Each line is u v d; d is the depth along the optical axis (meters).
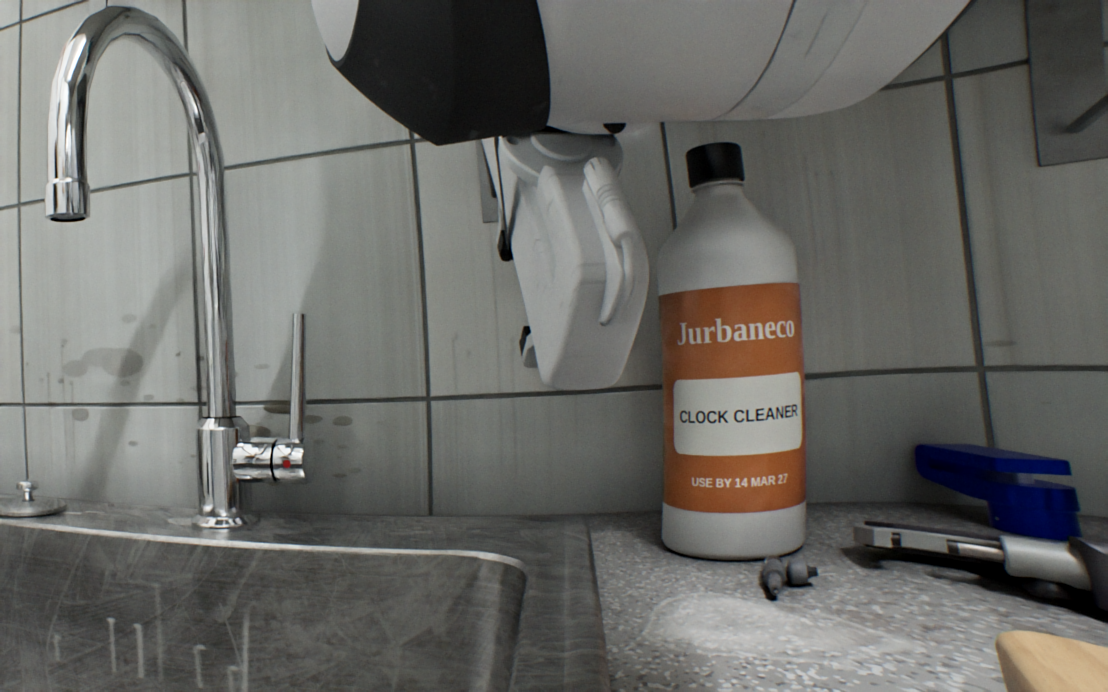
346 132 0.608
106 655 0.550
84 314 0.721
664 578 0.336
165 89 0.689
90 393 0.714
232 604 0.507
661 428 0.485
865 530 0.302
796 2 0.139
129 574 0.548
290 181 0.629
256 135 0.645
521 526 0.486
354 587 0.470
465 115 0.170
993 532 0.338
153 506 0.650
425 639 0.444
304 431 0.543
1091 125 0.374
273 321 0.632
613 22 0.147
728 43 0.147
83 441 0.716
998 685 0.201
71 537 0.575
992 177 0.389
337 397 0.604
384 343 0.588
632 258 0.254
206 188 0.575
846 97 0.161
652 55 0.152
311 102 0.623
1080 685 0.149
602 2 0.144
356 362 0.598
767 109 0.169
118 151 0.710
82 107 0.412
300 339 0.544
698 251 0.362
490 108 0.168
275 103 0.638
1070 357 0.373
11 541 0.603
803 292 0.438
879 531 0.292
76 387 0.722
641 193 0.498
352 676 0.462
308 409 0.615
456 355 0.561
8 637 0.595
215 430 0.554
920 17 0.140
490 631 0.418
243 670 0.498
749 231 0.346
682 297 0.372
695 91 0.162
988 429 0.386
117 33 0.451
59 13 0.752
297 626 0.484
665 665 0.238
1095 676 0.153
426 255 0.575
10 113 0.776
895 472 0.405
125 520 0.600
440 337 0.567
